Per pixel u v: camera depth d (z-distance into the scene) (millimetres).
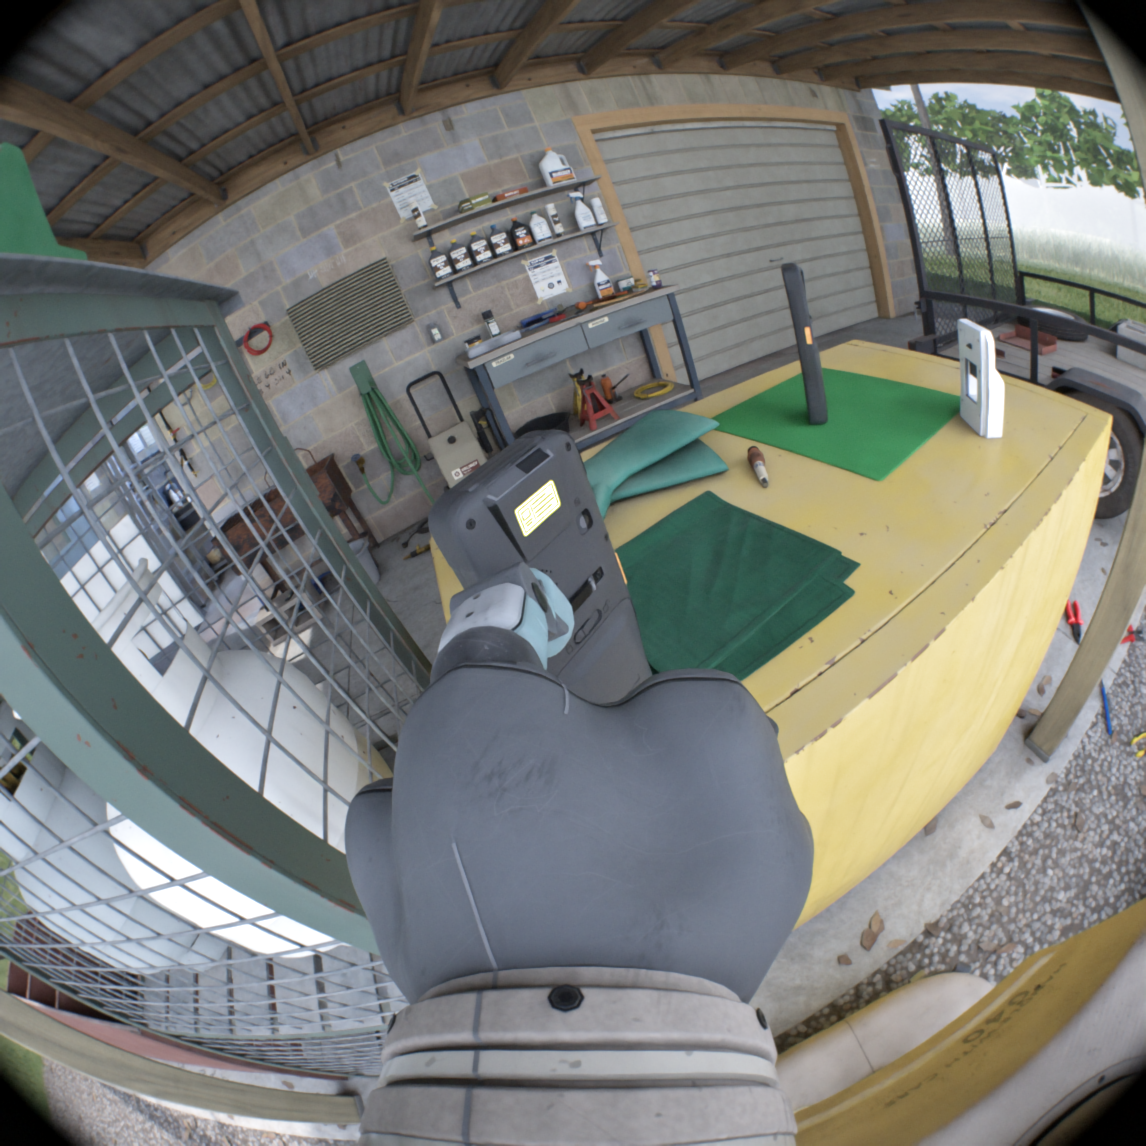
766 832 66
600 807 65
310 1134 435
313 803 328
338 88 1319
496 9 1046
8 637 75
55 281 106
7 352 110
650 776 73
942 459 407
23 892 186
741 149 2669
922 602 292
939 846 731
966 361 401
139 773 115
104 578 429
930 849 738
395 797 71
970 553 303
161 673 2530
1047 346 1444
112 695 118
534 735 73
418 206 2134
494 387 2415
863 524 381
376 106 1730
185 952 348
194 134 973
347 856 84
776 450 533
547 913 52
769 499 461
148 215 1379
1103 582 921
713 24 1412
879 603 310
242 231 1888
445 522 170
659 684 87
